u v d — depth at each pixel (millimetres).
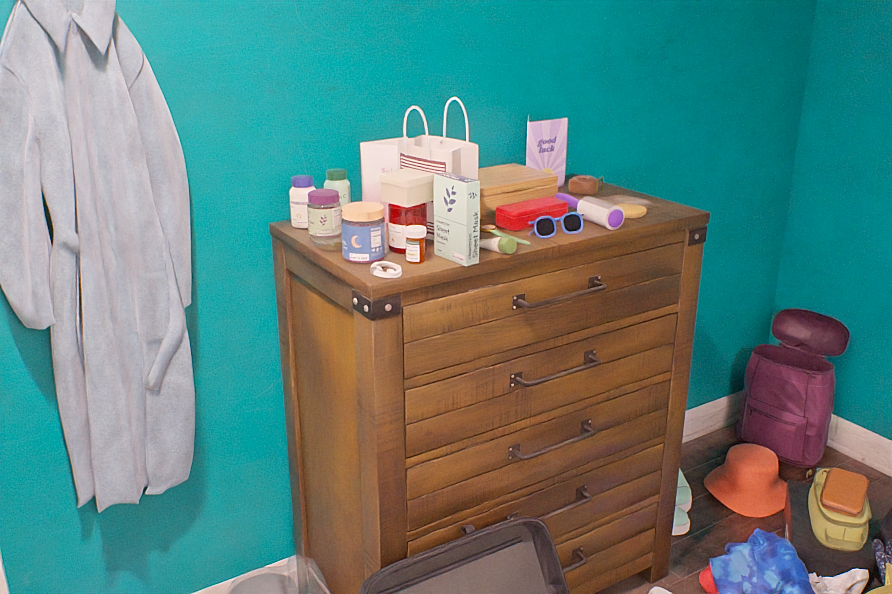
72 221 1658
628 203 2145
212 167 1921
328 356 1892
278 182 2015
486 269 1752
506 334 1844
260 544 2296
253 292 2065
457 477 1893
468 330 1784
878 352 2897
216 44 1845
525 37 2264
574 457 2082
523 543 1977
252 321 2087
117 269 1771
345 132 2069
